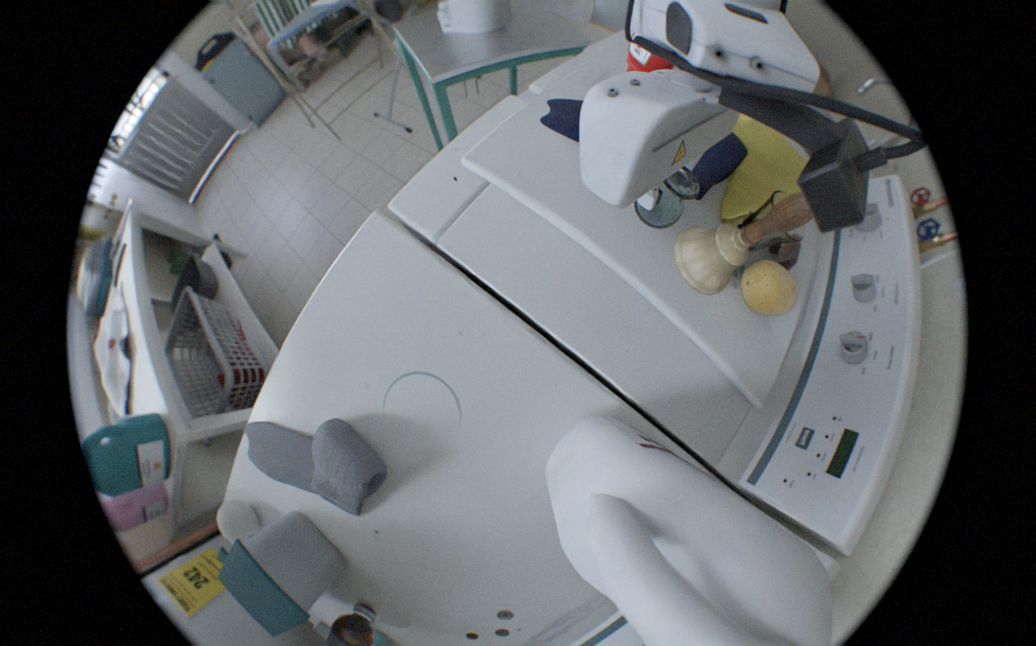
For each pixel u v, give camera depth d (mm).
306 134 1289
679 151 146
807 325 273
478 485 259
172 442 271
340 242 1224
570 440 228
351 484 214
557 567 251
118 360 262
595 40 1360
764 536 70
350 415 264
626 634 204
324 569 205
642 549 81
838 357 209
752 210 251
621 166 130
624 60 280
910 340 108
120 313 267
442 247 277
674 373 268
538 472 260
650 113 100
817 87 497
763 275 203
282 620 129
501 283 274
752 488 233
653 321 272
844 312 221
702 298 253
